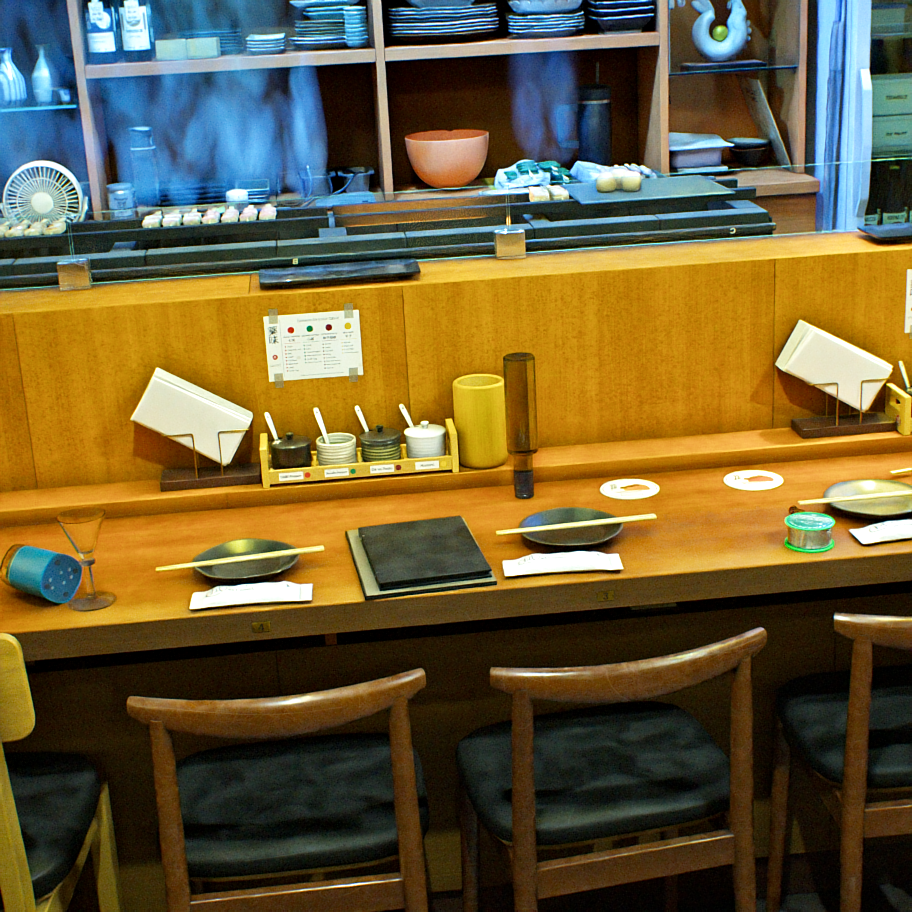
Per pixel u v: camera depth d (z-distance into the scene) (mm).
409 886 2074
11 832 1918
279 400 2533
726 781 2189
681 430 2626
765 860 2629
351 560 2245
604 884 2113
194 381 2508
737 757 2097
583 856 2107
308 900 2070
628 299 2544
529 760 2019
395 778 2026
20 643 2072
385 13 4623
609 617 2453
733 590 2162
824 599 2477
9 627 2078
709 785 2177
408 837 2050
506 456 2533
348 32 4370
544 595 2133
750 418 2633
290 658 2405
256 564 2224
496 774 2234
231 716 1941
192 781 2258
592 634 2449
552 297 2530
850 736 2140
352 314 2501
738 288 2559
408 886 2074
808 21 4583
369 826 2119
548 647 2448
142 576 2227
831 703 2385
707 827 2582
